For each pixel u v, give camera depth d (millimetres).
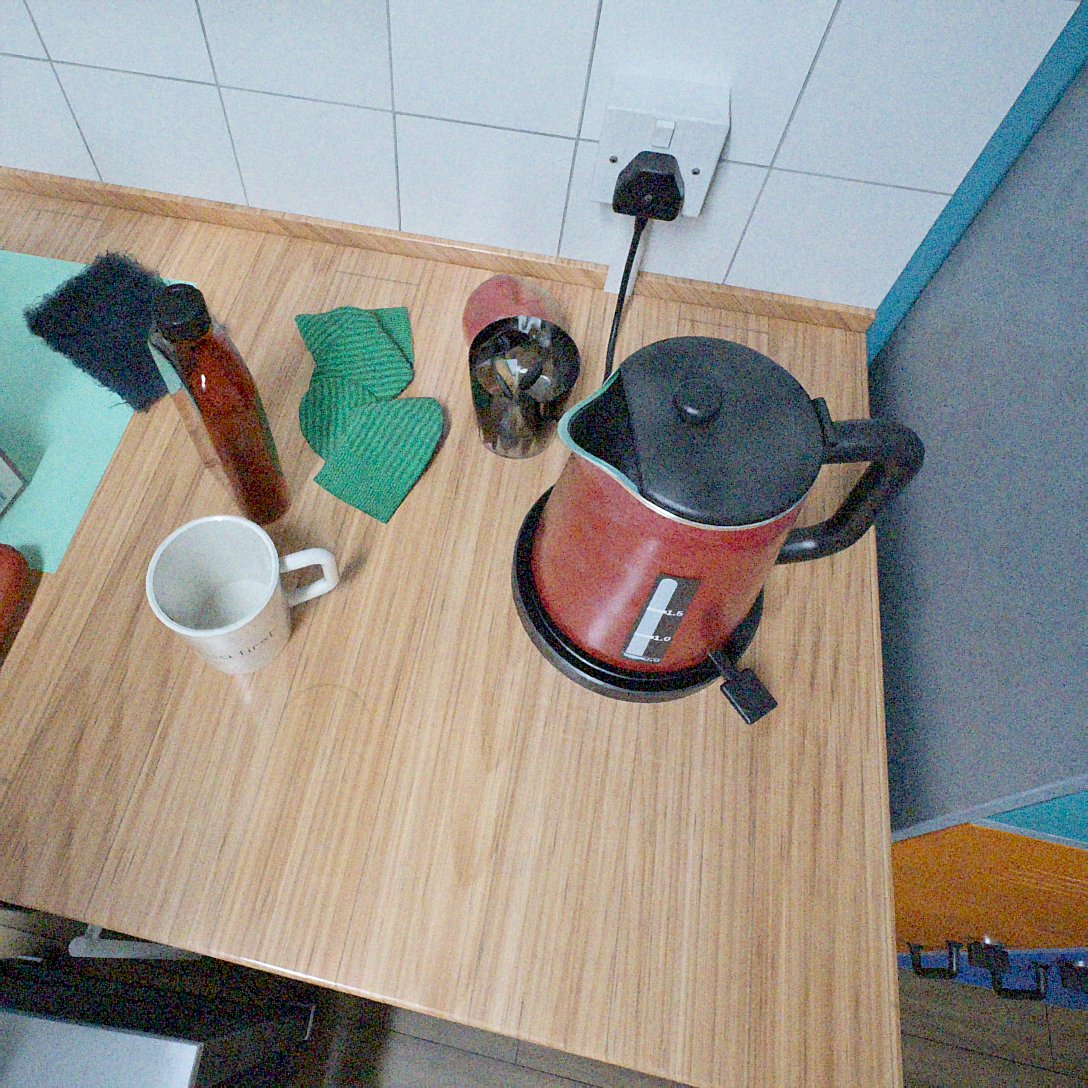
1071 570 448
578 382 727
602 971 503
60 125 774
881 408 744
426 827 543
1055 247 521
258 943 509
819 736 574
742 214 691
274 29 642
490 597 625
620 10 572
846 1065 480
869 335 787
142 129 756
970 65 552
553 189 712
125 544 646
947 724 540
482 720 578
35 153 812
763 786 557
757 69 586
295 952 507
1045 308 519
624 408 540
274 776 559
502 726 576
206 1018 1056
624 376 461
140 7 652
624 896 523
